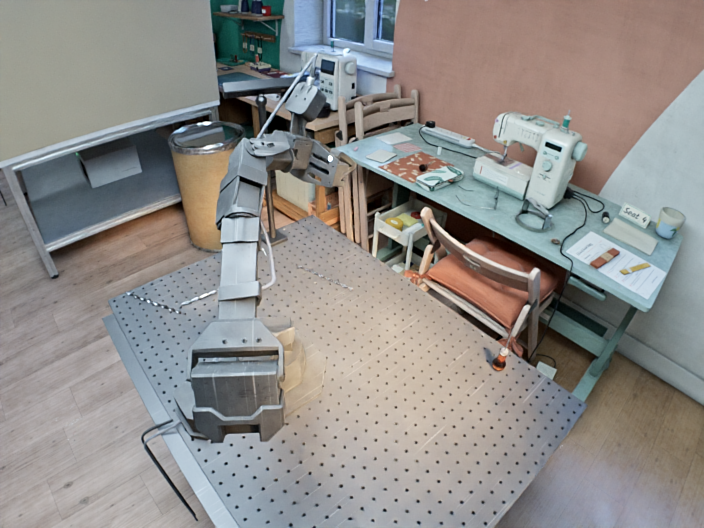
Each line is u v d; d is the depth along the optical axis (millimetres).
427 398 780
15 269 2209
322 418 738
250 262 481
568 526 1261
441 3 1863
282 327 701
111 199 2426
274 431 427
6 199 2871
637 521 1249
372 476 654
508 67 1773
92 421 1504
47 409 1517
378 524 590
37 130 1746
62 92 1748
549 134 1362
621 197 1639
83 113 1869
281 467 658
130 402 1595
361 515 601
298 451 683
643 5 1254
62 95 1755
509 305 1364
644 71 1361
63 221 2216
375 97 2194
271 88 905
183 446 677
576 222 1443
